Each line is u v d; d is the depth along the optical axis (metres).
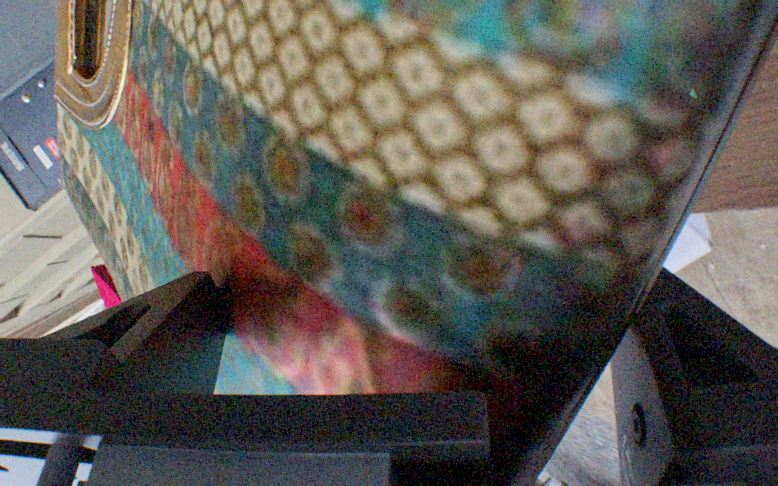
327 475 0.071
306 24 0.100
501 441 0.108
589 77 0.078
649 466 0.096
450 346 0.102
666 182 0.080
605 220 0.085
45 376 0.088
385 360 0.109
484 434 0.069
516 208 0.088
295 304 0.119
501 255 0.092
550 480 5.550
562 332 0.095
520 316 0.096
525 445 0.107
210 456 0.076
